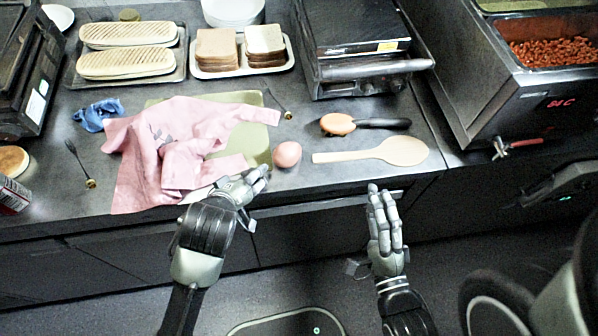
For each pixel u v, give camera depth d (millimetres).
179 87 891
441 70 836
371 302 1466
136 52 882
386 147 809
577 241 175
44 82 813
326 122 795
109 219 719
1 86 688
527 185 1049
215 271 484
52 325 1361
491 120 687
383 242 549
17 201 665
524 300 209
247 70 909
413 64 738
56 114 825
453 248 1614
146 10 1056
